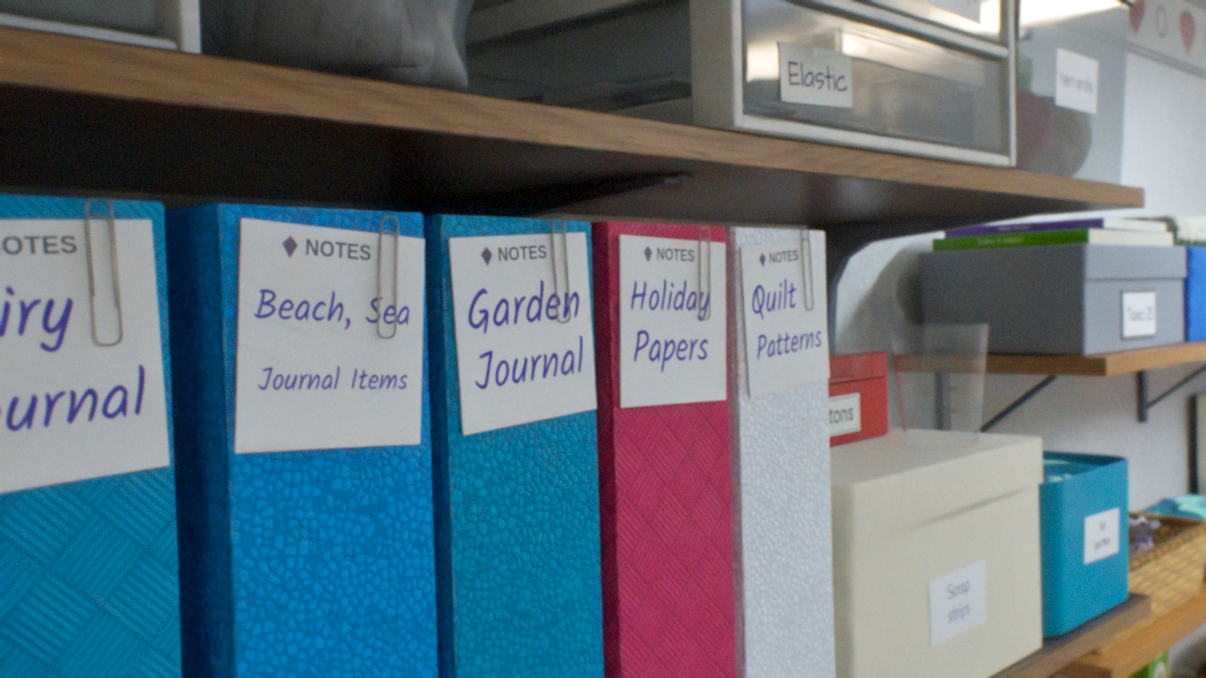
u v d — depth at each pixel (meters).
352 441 0.456
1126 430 1.858
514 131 0.514
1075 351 1.207
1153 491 1.947
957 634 0.836
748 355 0.649
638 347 0.578
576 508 0.553
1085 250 1.195
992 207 1.013
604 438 0.574
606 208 0.898
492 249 0.512
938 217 1.107
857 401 0.928
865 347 1.286
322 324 0.446
